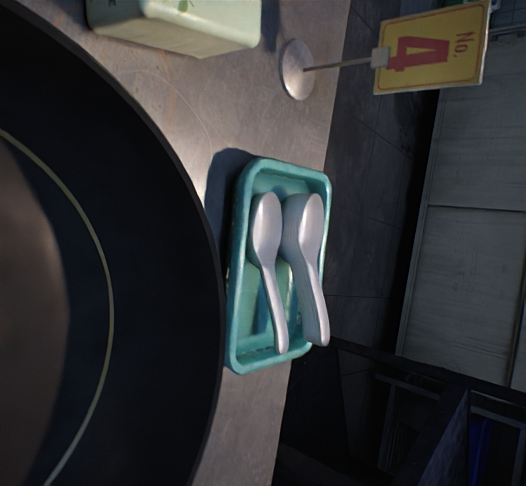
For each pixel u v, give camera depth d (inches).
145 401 11.63
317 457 66.11
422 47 13.71
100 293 11.51
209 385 10.71
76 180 10.29
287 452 47.47
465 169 87.56
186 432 10.81
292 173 15.64
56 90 8.27
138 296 11.65
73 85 7.95
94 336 11.54
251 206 15.13
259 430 18.14
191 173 13.61
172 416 11.18
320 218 17.01
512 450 92.79
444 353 86.99
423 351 89.56
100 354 11.75
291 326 18.43
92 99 8.17
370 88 79.21
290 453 47.29
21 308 10.03
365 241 85.72
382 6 78.58
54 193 10.26
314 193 17.81
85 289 11.17
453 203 88.30
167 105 12.59
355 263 83.74
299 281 16.44
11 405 10.15
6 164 9.40
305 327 16.27
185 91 13.01
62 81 7.94
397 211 95.50
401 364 57.44
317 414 64.37
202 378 10.86
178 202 9.64
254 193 15.81
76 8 10.26
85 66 7.25
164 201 9.91
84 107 8.51
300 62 16.43
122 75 11.40
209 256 10.01
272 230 16.09
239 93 14.72
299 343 17.94
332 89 18.92
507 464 93.08
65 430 11.27
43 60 7.46
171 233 10.44
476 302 84.31
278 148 16.66
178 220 10.03
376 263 90.86
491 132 85.28
